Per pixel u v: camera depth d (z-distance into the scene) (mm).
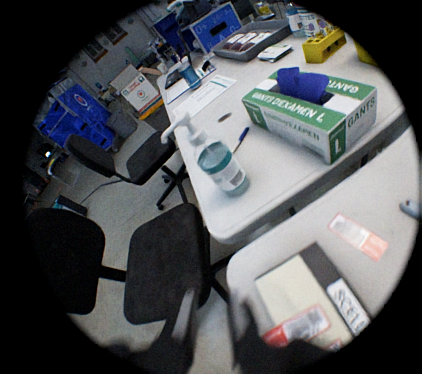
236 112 522
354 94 242
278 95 336
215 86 716
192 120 648
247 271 265
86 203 2922
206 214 370
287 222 276
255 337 61
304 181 298
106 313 1336
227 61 834
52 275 502
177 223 763
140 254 778
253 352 55
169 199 1711
